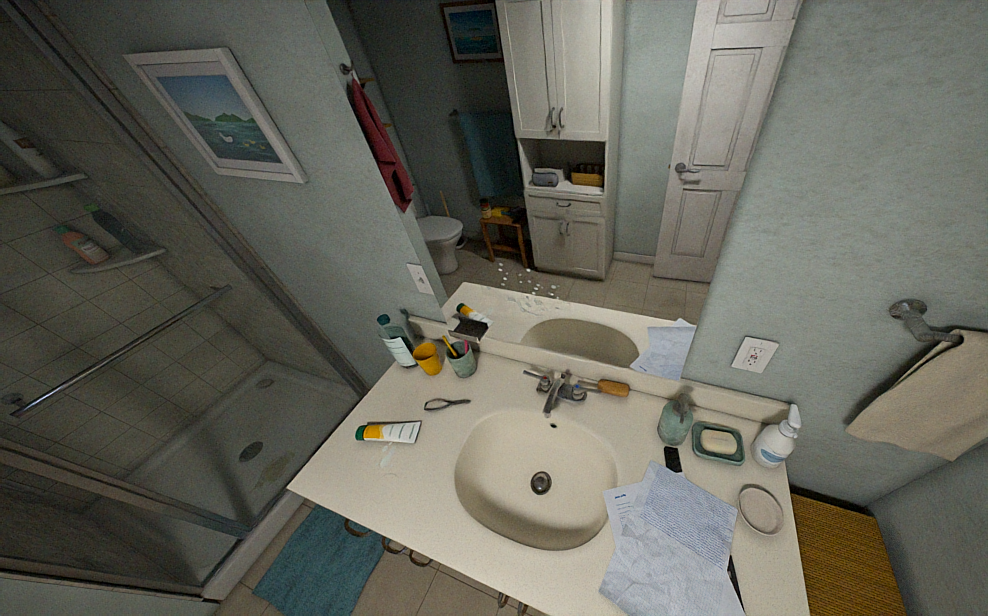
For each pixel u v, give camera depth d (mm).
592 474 928
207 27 660
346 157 769
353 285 1159
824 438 876
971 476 728
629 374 936
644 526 723
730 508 739
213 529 1274
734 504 746
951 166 432
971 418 582
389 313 1209
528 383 1022
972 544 701
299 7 573
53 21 775
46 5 758
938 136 417
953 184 443
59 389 850
